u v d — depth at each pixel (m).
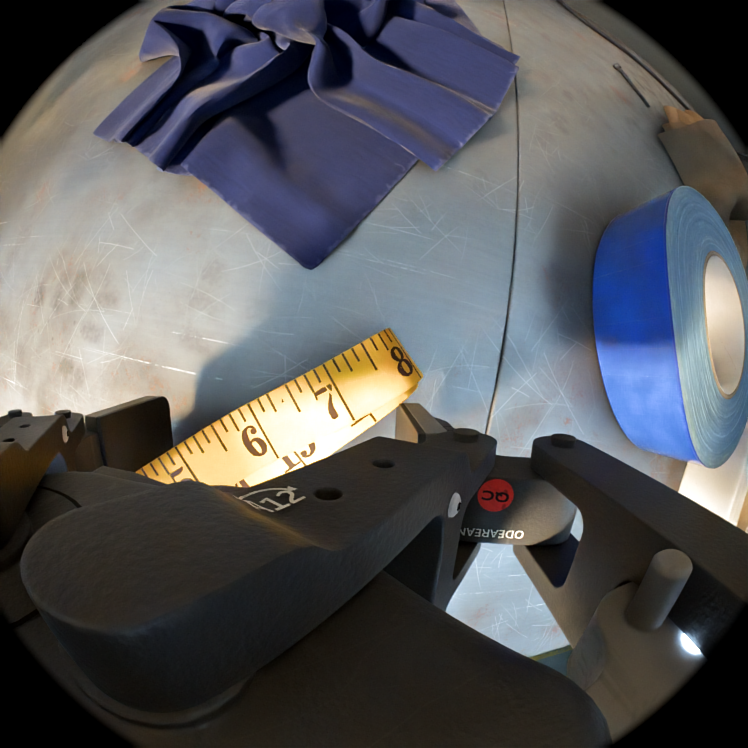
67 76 0.082
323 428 0.096
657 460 0.145
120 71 0.094
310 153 0.114
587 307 0.133
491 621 0.133
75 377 0.104
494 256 0.126
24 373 0.099
